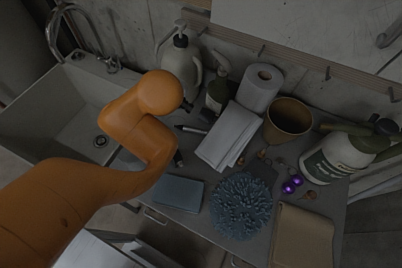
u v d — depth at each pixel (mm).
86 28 1012
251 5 327
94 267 643
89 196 210
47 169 199
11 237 151
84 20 969
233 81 800
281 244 595
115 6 810
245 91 651
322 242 602
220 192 637
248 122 667
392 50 289
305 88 709
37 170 197
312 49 338
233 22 363
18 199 169
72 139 1158
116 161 732
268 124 665
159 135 323
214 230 630
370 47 298
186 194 630
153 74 302
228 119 691
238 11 344
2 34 826
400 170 809
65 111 1159
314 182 696
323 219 620
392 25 267
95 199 218
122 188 243
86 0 857
